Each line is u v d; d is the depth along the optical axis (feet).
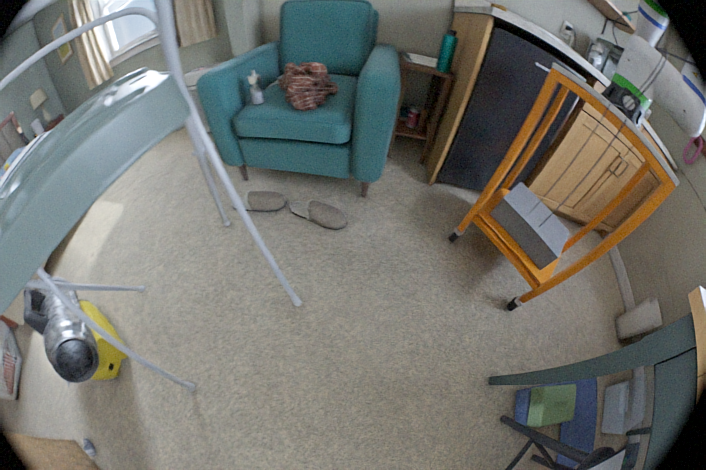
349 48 2.720
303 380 2.033
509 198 2.203
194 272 2.643
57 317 0.993
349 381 2.049
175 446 1.353
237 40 2.923
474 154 2.998
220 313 2.374
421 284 2.702
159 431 1.408
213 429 1.594
